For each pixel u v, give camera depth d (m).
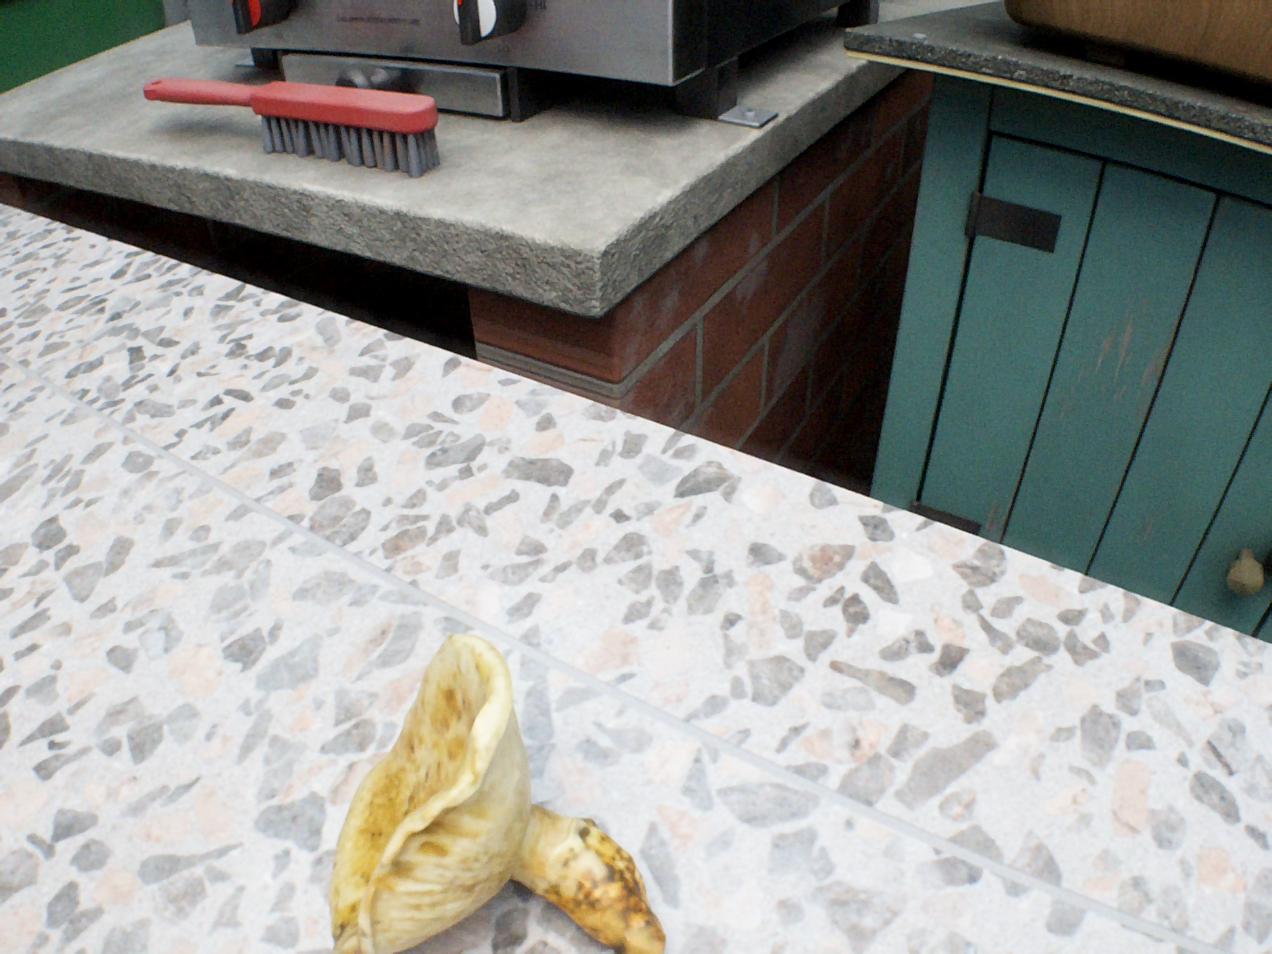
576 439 0.269
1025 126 0.472
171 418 0.285
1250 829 0.160
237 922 0.156
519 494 0.251
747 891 0.161
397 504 0.249
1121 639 0.203
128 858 0.165
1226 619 0.574
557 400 0.284
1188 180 0.446
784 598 0.219
